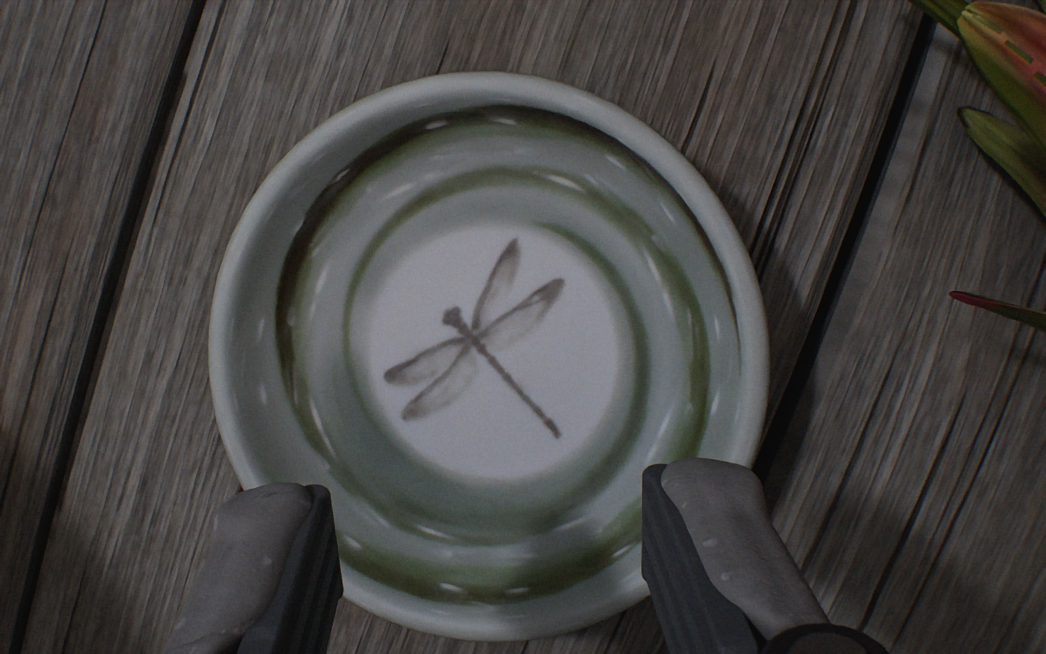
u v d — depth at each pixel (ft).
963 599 0.547
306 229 0.586
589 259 0.565
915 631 0.555
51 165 0.684
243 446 0.576
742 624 0.282
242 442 0.577
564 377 0.574
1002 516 0.539
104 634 0.698
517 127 0.547
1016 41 0.362
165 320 0.668
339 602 0.649
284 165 0.557
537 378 0.578
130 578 0.688
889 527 0.557
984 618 0.544
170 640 0.300
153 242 0.667
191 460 0.669
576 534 0.567
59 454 0.711
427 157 0.573
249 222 0.564
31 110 0.686
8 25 0.687
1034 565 0.535
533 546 0.574
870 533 0.560
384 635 0.642
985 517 0.542
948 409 0.545
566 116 0.522
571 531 0.569
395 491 0.599
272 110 0.639
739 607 0.290
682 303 0.543
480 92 0.528
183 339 0.665
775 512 0.573
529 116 0.536
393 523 0.594
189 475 0.671
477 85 0.527
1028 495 0.534
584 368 0.571
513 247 0.577
